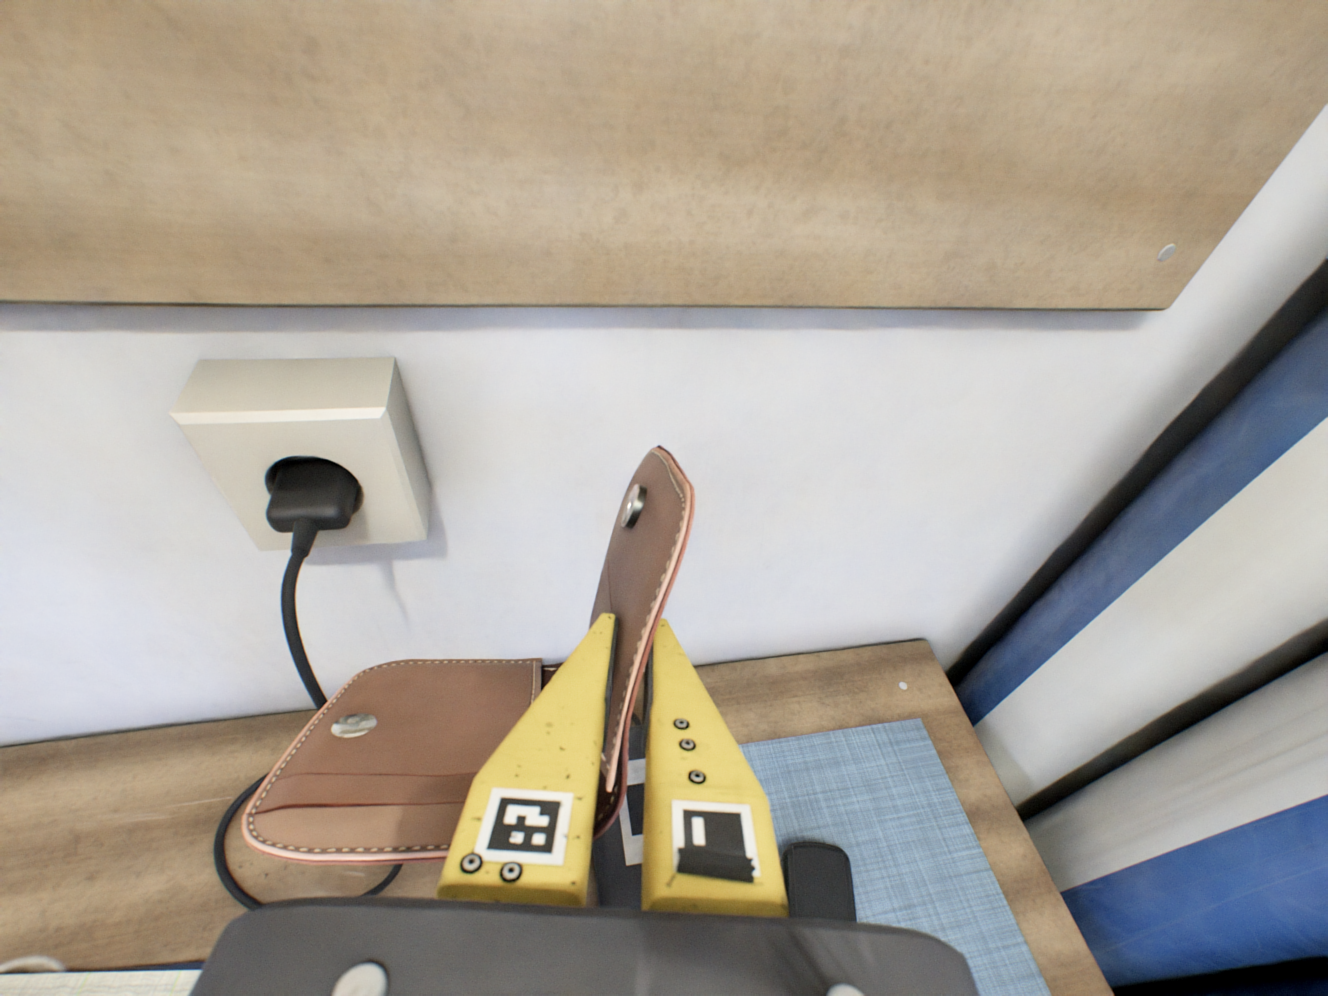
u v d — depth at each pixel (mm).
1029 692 506
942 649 623
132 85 181
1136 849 423
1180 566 380
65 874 395
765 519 413
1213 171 265
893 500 423
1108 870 445
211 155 197
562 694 133
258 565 358
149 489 305
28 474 287
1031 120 235
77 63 176
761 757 492
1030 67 221
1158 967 447
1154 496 404
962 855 459
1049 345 342
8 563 324
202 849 411
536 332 280
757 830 106
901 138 231
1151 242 286
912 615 555
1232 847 363
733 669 544
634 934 80
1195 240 290
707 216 240
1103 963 479
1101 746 483
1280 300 349
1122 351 356
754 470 376
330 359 270
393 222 220
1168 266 298
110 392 264
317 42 181
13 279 213
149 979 359
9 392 257
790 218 246
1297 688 346
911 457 393
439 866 419
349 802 165
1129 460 438
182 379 265
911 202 250
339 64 186
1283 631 359
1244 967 405
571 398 311
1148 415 404
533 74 196
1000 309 301
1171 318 344
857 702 535
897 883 441
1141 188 265
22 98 179
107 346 250
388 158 206
